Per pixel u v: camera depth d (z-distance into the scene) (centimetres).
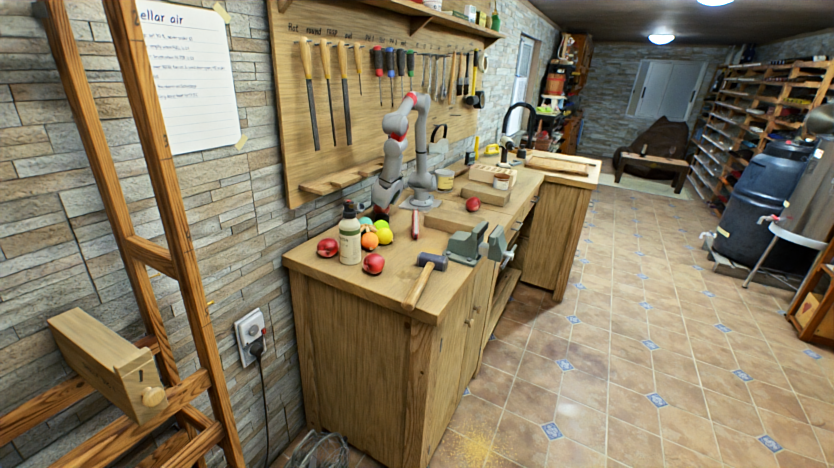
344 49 108.3
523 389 179.0
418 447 118.1
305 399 143.0
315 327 124.7
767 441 160.1
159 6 70.4
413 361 104.5
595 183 210.5
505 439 154.1
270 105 99.8
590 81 662.0
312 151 113.5
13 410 61.2
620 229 372.8
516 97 338.9
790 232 238.5
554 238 236.3
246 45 89.0
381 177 129.1
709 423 167.0
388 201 130.4
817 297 231.0
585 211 219.6
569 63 446.2
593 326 226.9
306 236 126.0
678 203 462.3
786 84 334.5
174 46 74.3
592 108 675.4
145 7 68.4
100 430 80.0
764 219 272.6
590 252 320.9
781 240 270.0
